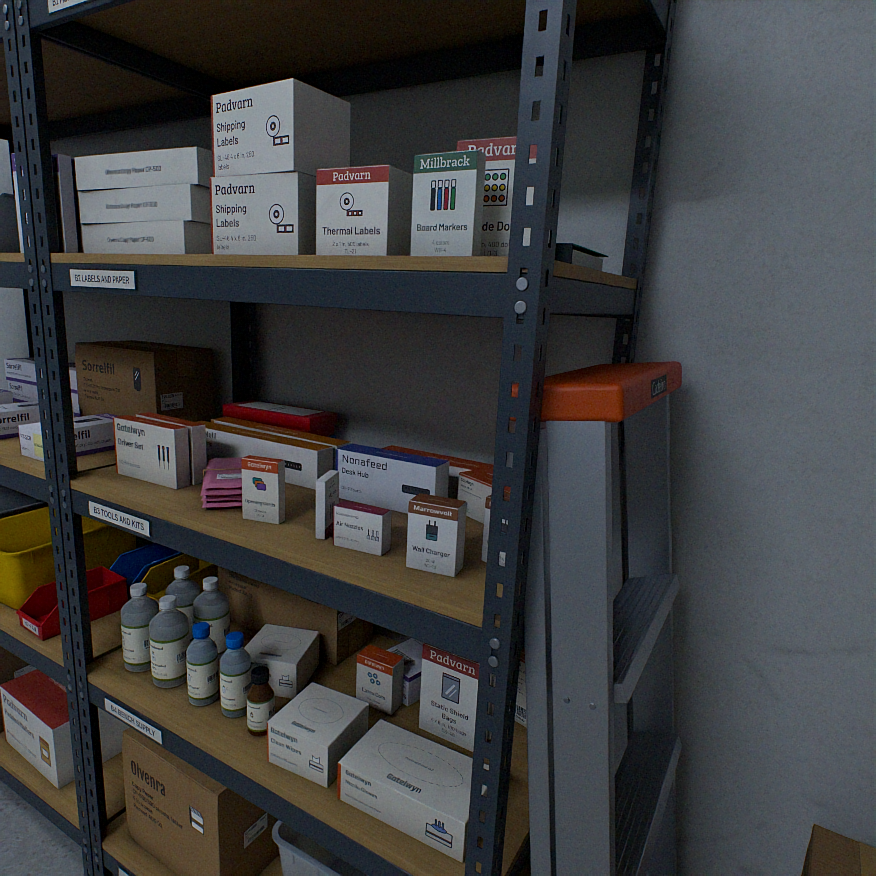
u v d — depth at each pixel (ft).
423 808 2.801
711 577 3.392
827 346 2.940
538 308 1.997
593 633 2.197
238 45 3.602
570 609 2.231
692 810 3.672
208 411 4.977
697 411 3.287
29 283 3.494
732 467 3.244
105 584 4.923
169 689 3.835
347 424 4.541
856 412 2.925
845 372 2.921
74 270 3.265
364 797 2.973
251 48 3.638
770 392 3.096
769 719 3.360
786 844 3.425
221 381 5.164
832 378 2.951
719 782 3.560
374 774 2.953
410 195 2.579
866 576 3.015
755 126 2.941
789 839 3.412
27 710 4.743
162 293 2.942
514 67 3.336
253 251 2.815
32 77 3.171
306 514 3.278
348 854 2.928
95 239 3.407
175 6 3.141
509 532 2.182
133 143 5.232
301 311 4.587
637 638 2.561
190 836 3.835
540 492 2.261
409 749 3.128
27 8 3.100
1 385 7.085
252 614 4.525
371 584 2.570
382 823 2.933
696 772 3.621
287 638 4.015
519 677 3.628
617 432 3.190
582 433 2.129
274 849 4.144
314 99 2.645
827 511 3.054
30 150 3.287
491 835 2.452
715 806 3.596
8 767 4.843
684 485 3.384
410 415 4.240
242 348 4.783
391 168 2.425
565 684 2.278
